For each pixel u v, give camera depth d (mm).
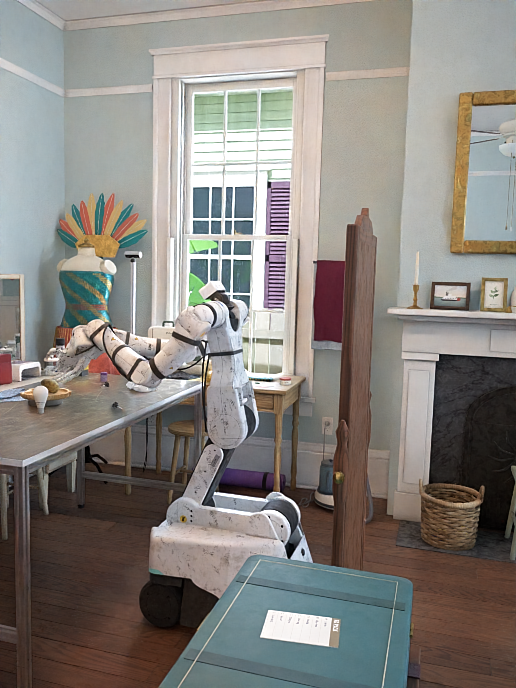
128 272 4279
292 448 3944
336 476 1536
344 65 3732
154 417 4324
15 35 3782
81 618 2460
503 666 2225
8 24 3717
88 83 4227
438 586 2791
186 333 2209
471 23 3239
